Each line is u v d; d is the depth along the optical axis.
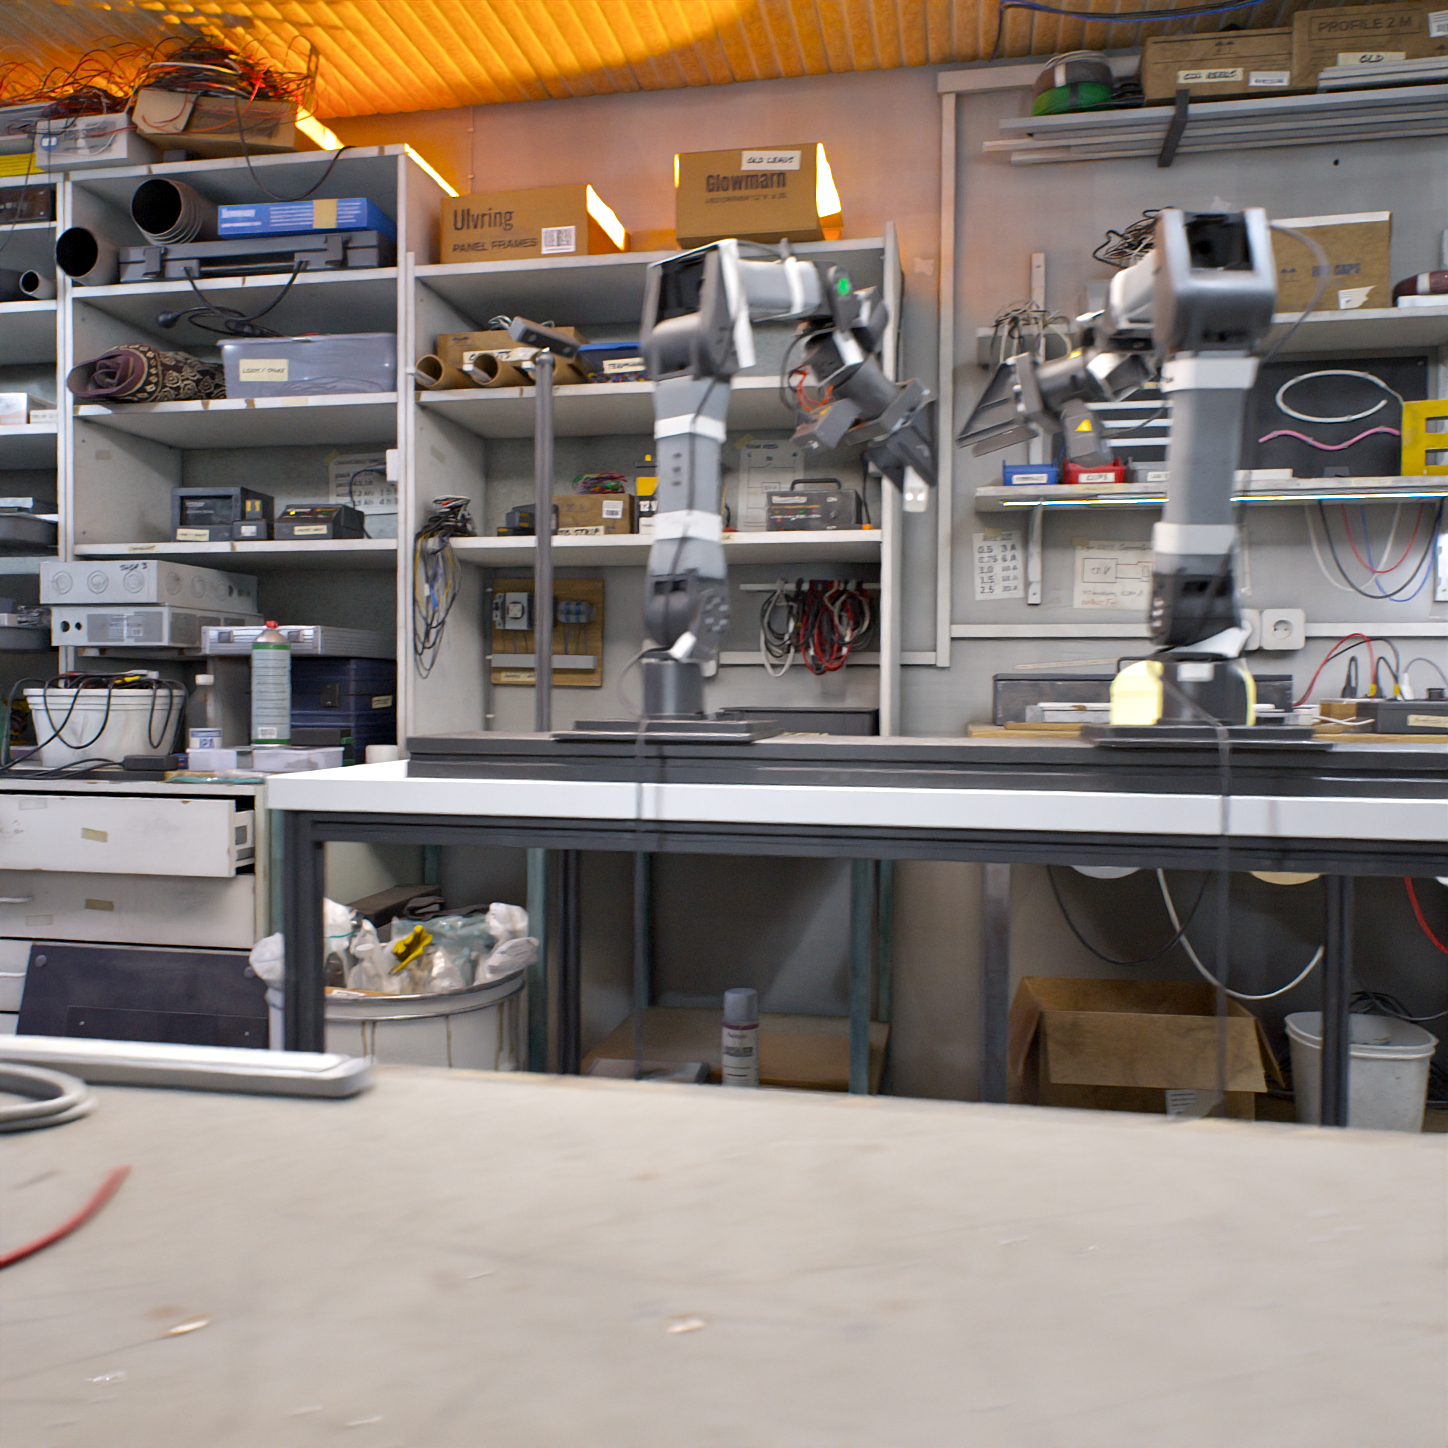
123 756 2.485
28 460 3.059
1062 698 2.307
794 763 1.118
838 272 1.377
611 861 2.924
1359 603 2.605
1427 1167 0.369
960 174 2.741
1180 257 1.062
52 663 3.188
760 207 2.364
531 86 2.853
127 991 2.326
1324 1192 0.350
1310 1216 0.333
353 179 2.690
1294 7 2.510
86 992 2.341
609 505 2.733
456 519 2.642
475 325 2.886
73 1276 0.295
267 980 1.992
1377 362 2.583
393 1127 0.397
